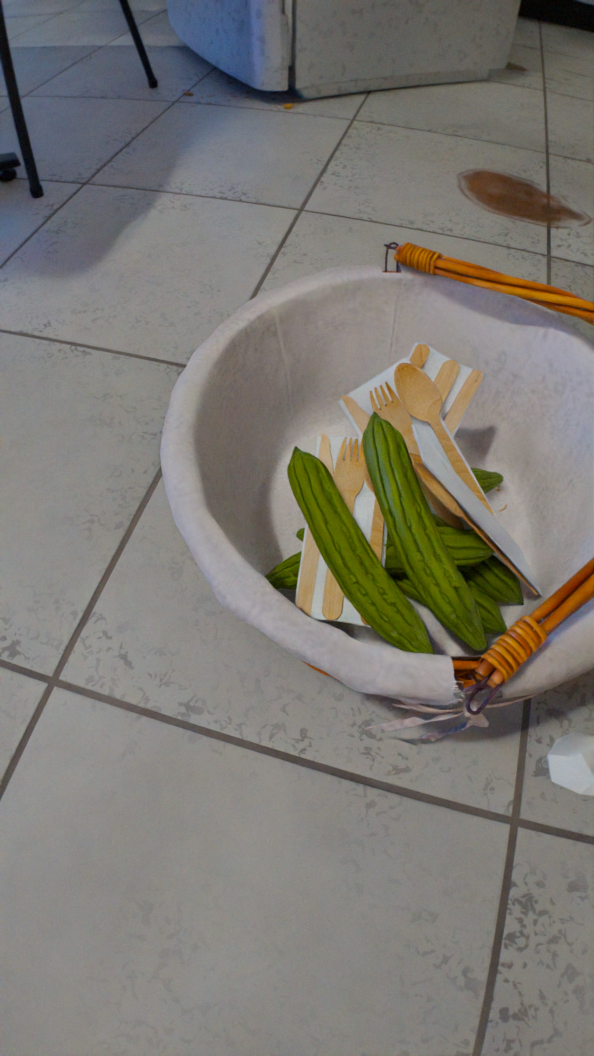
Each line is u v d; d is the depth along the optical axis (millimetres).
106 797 429
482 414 558
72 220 874
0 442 621
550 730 457
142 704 468
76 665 486
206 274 788
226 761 445
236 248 823
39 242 841
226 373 462
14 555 544
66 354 699
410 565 407
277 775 439
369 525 447
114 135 1053
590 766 408
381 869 403
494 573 466
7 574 533
